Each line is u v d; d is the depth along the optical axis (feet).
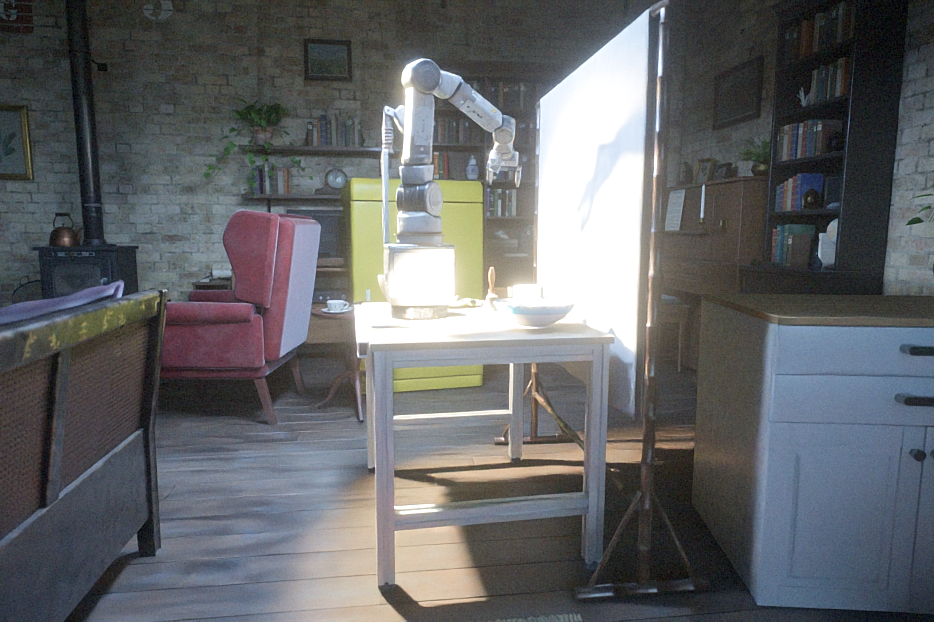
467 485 7.963
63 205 15.324
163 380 13.320
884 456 5.164
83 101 13.858
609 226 6.147
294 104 15.731
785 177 11.919
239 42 15.363
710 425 6.766
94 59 14.990
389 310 7.161
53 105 14.989
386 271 6.438
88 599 5.488
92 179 14.122
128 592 5.595
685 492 7.768
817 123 10.709
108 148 15.282
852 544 5.274
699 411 7.167
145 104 15.265
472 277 12.643
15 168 15.019
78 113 13.865
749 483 5.643
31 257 15.383
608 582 5.771
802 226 11.602
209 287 15.917
